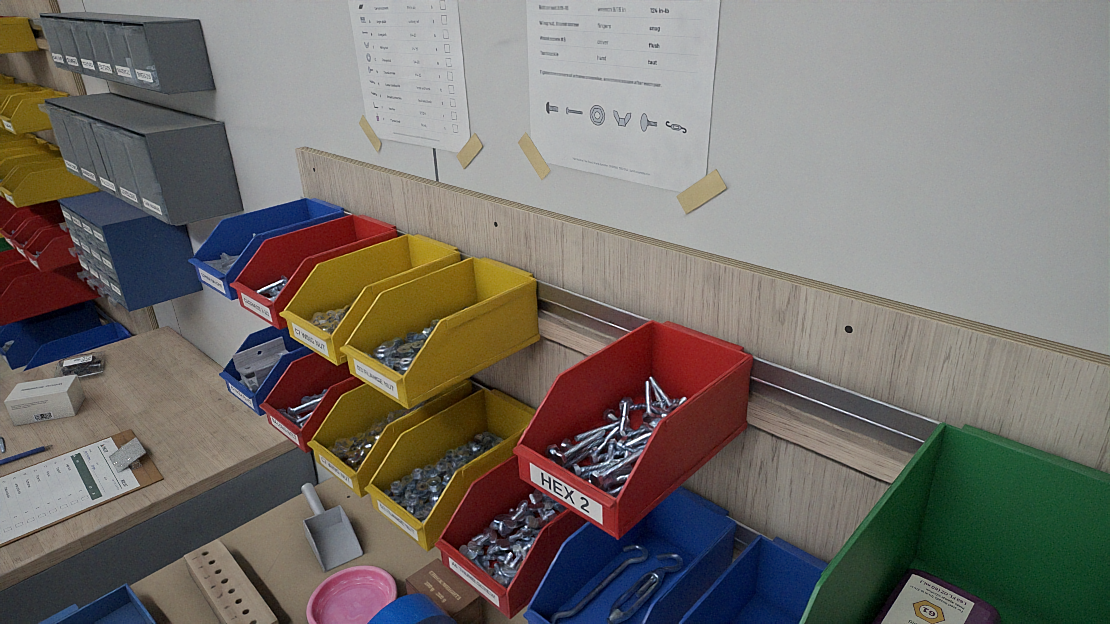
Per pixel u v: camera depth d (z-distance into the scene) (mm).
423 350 674
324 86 1000
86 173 1522
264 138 1186
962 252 489
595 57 650
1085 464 463
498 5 716
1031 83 433
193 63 1215
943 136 474
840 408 558
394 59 863
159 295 1603
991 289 485
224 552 1097
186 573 1109
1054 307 463
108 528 1250
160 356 1802
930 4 456
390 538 1162
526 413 852
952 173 478
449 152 850
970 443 492
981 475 494
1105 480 444
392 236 924
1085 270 445
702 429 567
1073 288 452
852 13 489
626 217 689
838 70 507
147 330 2088
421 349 674
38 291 2149
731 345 613
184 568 1119
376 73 899
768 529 667
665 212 654
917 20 463
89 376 1720
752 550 646
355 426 933
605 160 682
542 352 819
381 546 1146
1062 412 462
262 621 977
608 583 704
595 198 709
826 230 551
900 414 525
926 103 475
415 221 915
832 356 561
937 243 498
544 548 684
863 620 479
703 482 706
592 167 696
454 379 713
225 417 1539
